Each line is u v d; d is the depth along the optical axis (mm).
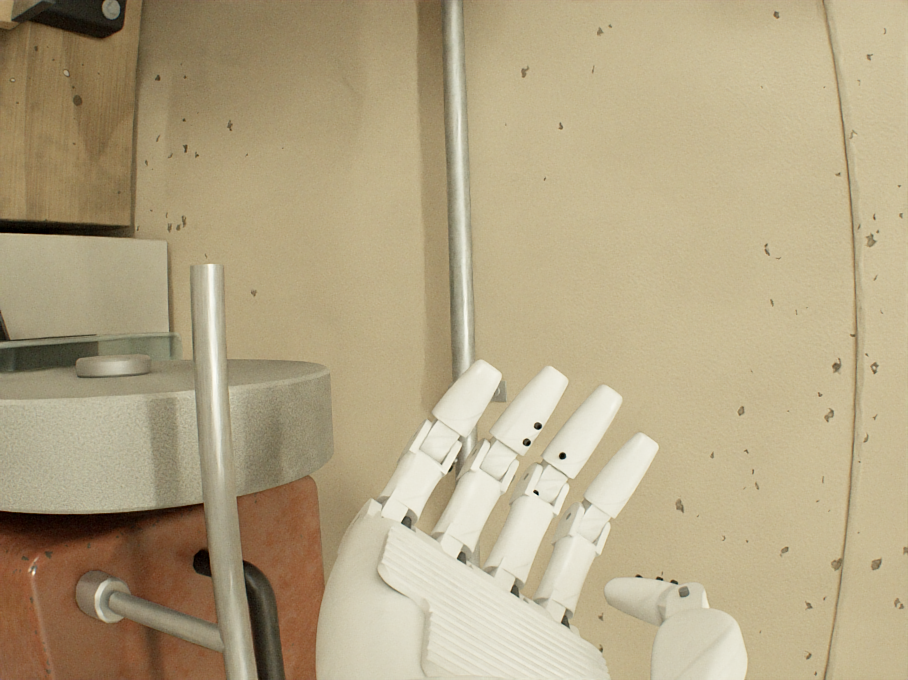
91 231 798
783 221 478
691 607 195
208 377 250
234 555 255
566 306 554
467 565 220
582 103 537
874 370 454
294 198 660
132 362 379
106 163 710
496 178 573
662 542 531
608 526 253
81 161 680
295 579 440
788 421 485
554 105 547
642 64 514
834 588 471
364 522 207
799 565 484
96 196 701
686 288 513
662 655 176
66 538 303
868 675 457
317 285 653
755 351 493
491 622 172
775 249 482
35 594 275
